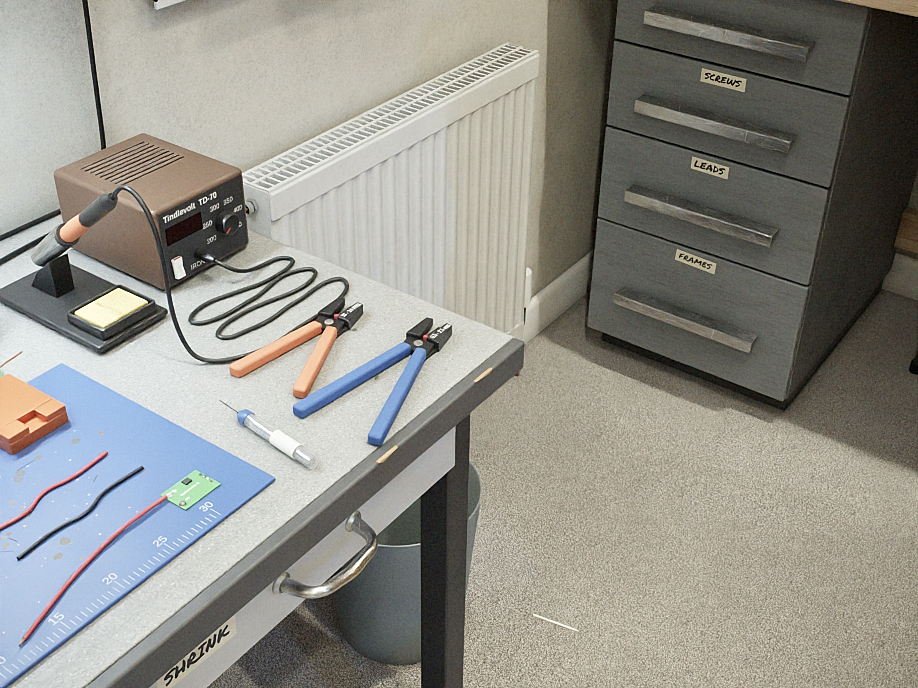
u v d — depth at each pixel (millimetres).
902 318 2649
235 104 1561
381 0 1741
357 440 1024
